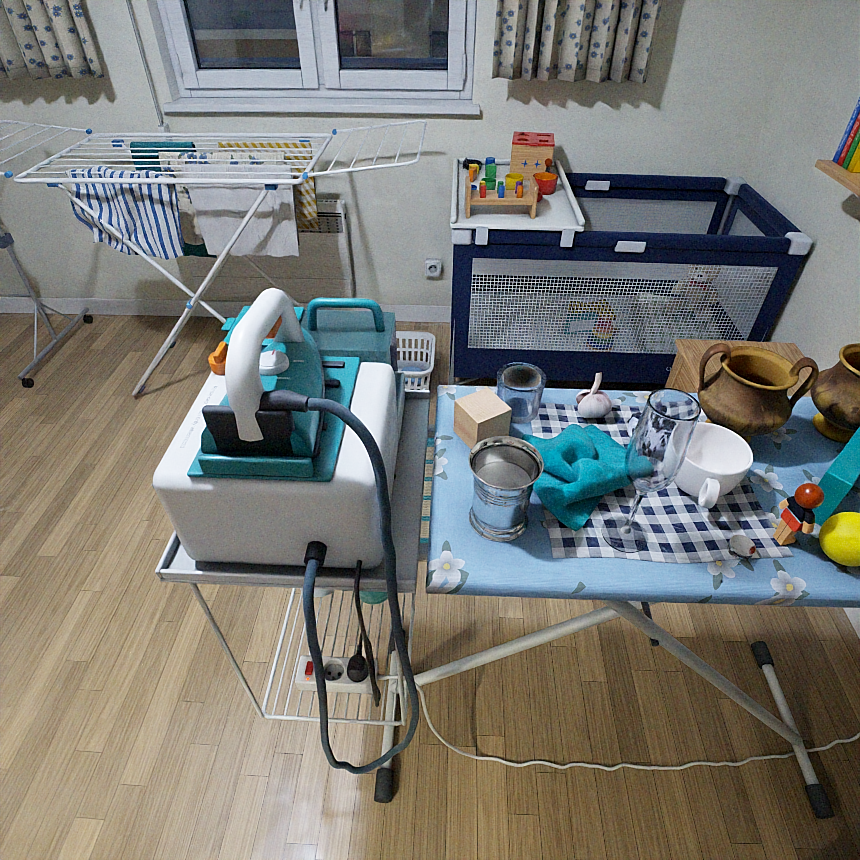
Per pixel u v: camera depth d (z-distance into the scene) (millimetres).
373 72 2138
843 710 1403
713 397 786
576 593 658
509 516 669
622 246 1824
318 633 1561
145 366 2513
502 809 1245
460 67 2114
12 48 1949
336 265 2534
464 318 2043
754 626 1580
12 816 1219
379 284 2689
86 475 2007
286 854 1178
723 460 769
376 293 2722
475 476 655
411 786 1279
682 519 725
